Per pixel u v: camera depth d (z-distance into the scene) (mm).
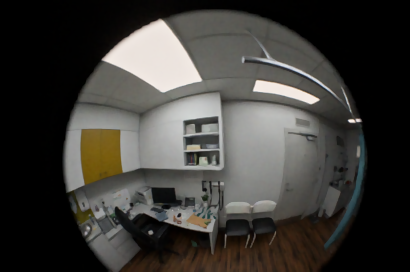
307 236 841
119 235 564
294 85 618
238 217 1653
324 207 1102
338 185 837
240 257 1003
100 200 622
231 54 428
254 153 1444
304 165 1291
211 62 542
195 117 1189
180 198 1802
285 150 1323
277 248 963
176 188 1780
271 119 1308
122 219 512
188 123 1408
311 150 1214
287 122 1254
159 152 1360
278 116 1272
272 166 1418
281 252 832
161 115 1273
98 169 574
